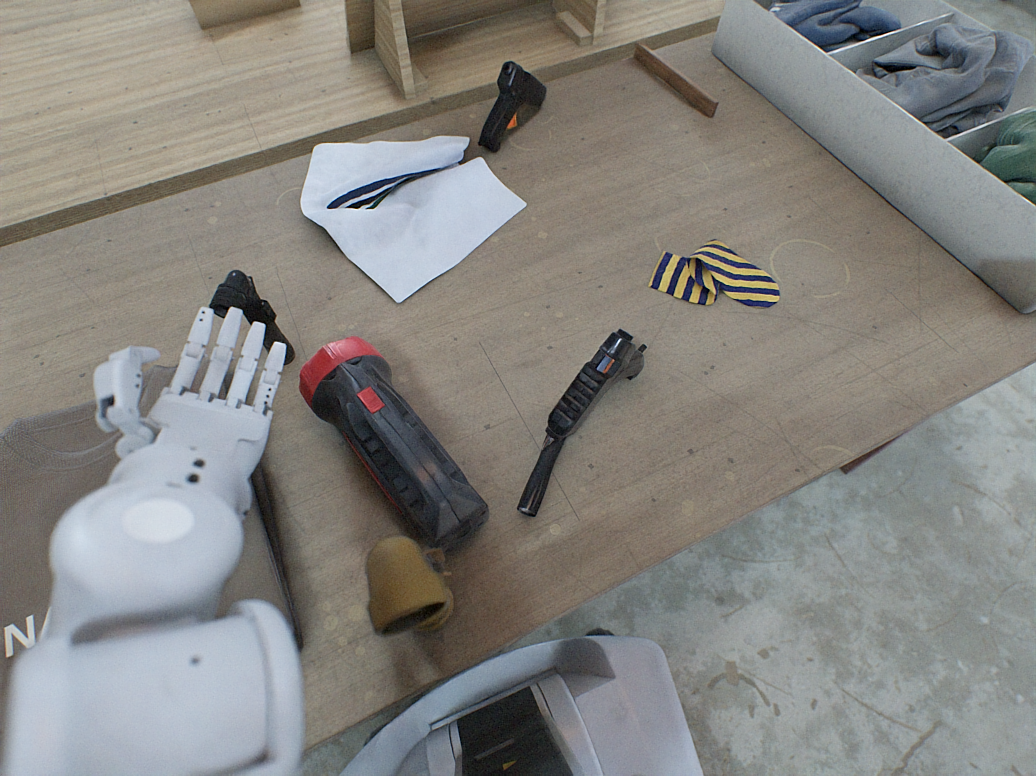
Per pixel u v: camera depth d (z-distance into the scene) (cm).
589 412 59.2
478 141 84.2
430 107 94.8
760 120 90.7
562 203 81.3
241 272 56.1
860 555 132.3
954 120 79.5
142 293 73.4
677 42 107.2
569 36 103.0
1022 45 75.3
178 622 25.9
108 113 92.6
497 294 73.0
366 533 57.4
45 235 78.7
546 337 69.5
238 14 105.7
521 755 59.2
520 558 56.1
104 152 87.6
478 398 65.2
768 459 61.3
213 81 96.9
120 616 24.5
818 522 136.3
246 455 38.8
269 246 77.4
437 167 79.6
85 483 56.3
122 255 76.8
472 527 54.0
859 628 124.4
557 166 85.4
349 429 55.9
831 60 80.4
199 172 86.0
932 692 118.2
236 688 23.1
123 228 79.3
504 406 64.7
